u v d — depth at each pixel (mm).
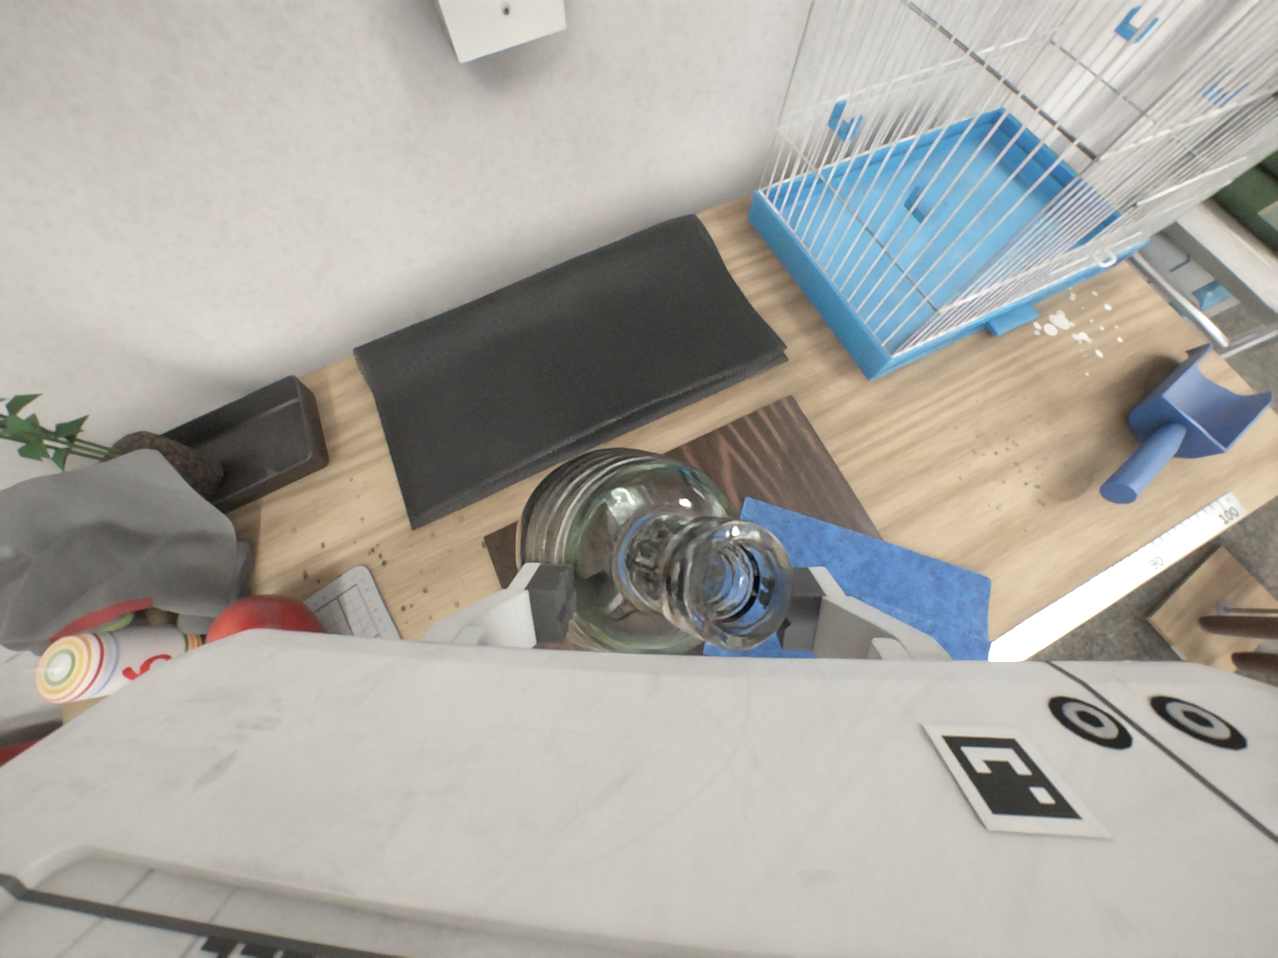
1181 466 333
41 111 188
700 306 392
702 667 63
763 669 62
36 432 247
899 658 72
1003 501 330
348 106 244
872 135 457
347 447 366
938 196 421
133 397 345
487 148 303
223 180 247
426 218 330
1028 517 326
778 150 423
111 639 262
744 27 300
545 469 350
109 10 172
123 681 265
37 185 209
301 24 204
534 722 54
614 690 59
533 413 362
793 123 335
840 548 318
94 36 177
